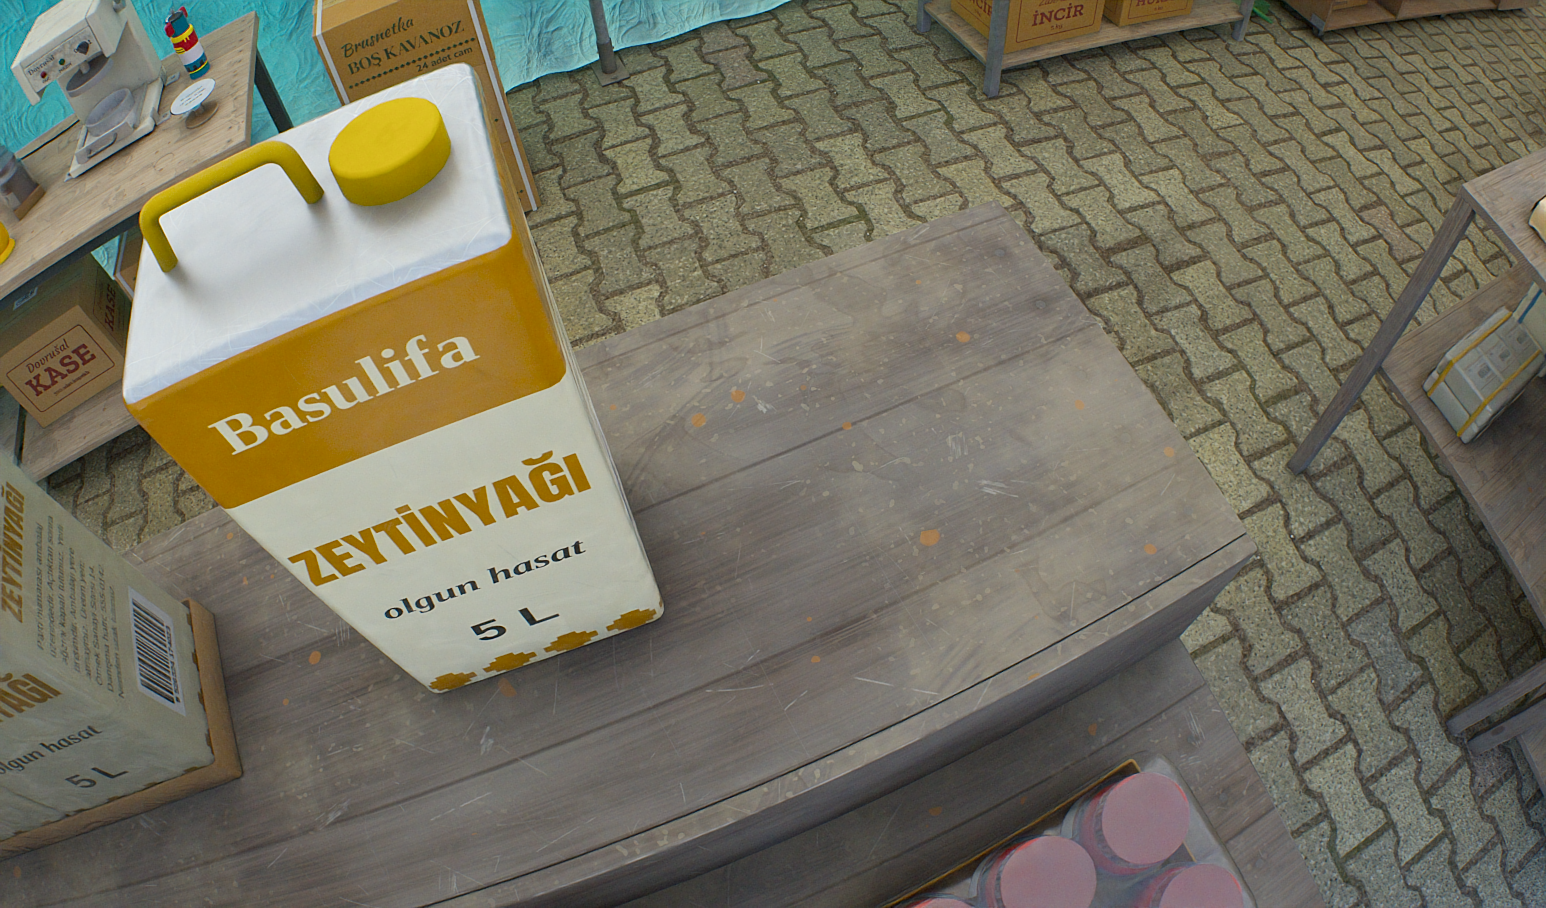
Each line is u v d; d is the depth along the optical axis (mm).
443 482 345
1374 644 1676
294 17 2205
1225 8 2756
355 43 1838
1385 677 1632
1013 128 2565
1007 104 2624
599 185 2520
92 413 1992
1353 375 1607
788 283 652
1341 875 1427
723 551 547
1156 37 2837
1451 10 2951
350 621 404
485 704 504
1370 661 1659
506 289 279
